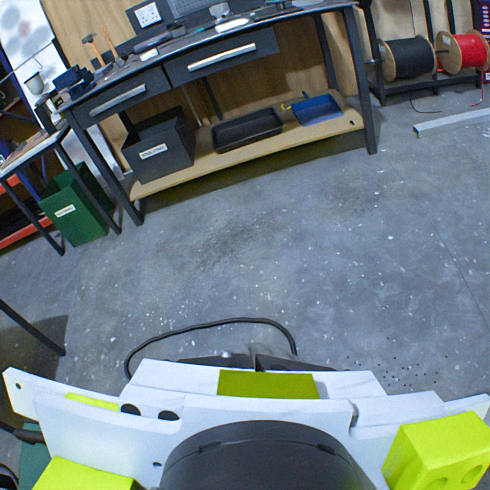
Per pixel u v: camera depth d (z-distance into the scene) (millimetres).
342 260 1299
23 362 1463
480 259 1059
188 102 2094
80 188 1784
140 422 78
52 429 77
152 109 2196
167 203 1977
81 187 1797
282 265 1383
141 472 78
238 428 72
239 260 1479
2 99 1965
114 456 78
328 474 57
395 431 78
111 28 1746
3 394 1340
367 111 1498
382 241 1292
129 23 1744
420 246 1209
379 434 77
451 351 892
